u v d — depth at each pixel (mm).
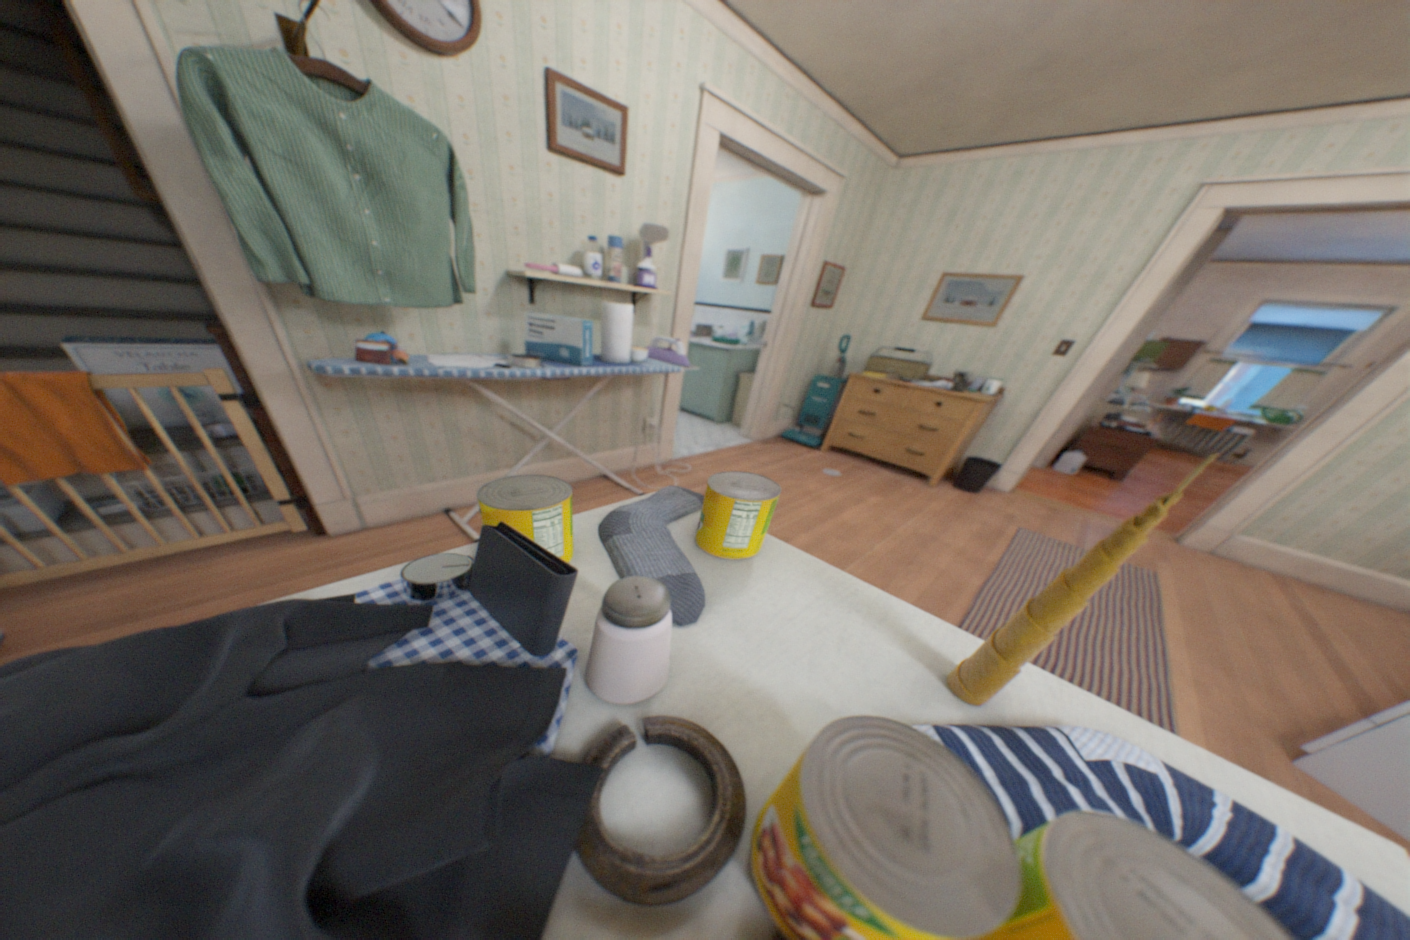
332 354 1287
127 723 219
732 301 3839
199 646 250
